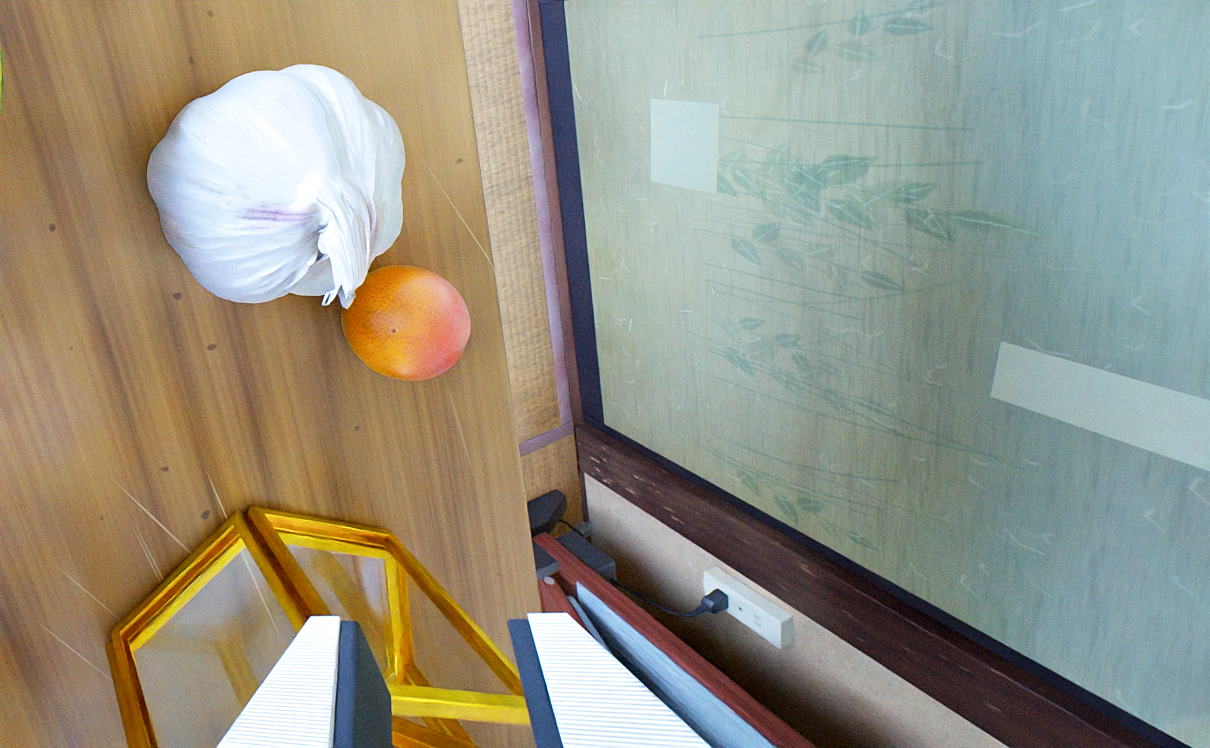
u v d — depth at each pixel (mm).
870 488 747
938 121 597
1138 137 495
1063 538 606
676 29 788
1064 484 594
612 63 880
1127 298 525
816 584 821
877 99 632
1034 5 523
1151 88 483
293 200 100
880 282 676
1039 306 573
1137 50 484
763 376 822
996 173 572
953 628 712
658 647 889
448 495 174
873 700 810
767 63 710
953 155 594
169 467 154
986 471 644
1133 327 527
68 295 140
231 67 137
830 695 862
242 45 137
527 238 1038
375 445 166
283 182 101
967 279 612
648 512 1044
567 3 915
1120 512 567
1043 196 551
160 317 145
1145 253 510
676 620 1074
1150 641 574
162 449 152
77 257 138
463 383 168
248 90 109
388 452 167
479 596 185
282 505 163
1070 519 598
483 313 165
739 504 909
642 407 1014
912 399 682
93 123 133
